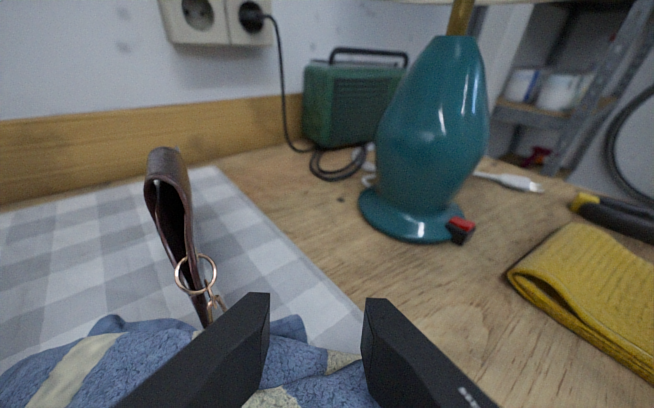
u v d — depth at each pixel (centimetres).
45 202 30.3
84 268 22.1
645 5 62.6
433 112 21.1
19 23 26.4
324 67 39.6
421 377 6.9
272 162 42.5
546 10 106.7
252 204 31.5
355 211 31.3
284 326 15.7
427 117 21.3
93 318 18.3
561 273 20.2
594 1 114.9
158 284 20.9
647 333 17.8
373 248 25.8
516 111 89.3
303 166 41.6
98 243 24.7
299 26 44.7
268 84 45.9
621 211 31.5
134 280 21.2
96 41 30.4
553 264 20.9
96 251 23.7
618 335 17.5
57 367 13.3
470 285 22.3
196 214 29.2
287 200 32.7
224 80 41.0
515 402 15.1
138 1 31.1
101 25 30.0
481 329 18.9
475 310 20.2
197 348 7.4
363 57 56.7
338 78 39.2
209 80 39.7
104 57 31.4
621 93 119.1
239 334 8.0
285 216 29.8
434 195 24.6
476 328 18.9
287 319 15.8
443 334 18.4
